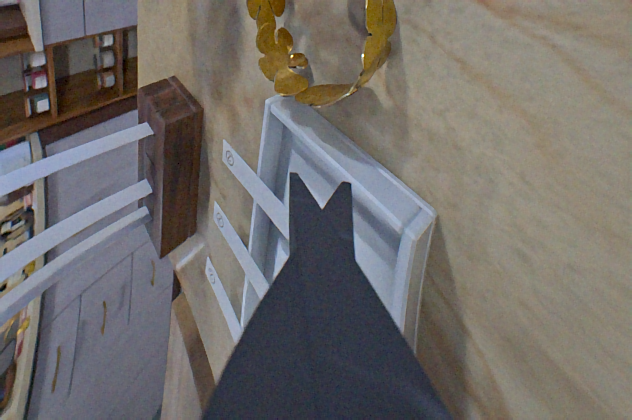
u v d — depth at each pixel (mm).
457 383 138
